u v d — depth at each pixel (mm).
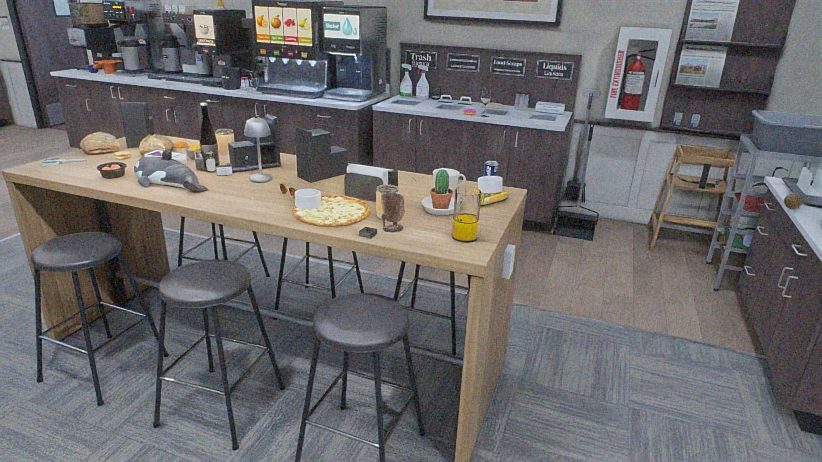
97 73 5297
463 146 4185
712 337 3023
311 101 4394
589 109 4272
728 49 3845
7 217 4180
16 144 5983
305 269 3582
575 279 3585
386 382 2213
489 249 1839
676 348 2916
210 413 2357
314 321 1894
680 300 3382
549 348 2876
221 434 2250
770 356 2640
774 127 3098
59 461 2096
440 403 2464
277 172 2513
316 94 4441
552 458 2194
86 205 2783
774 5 3662
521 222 2433
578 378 2659
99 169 2326
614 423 2387
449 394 2521
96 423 2281
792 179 3046
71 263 2213
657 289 3500
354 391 2517
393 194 1950
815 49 3685
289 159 2707
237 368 2638
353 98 4395
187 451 2162
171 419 2317
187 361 2674
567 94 4324
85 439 2200
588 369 2726
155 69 5377
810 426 2365
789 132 3083
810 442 2324
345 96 4414
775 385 2662
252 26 4875
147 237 3205
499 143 4077
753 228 4064
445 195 2089
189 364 2653
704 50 3887
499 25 4338
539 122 3966
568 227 4374
